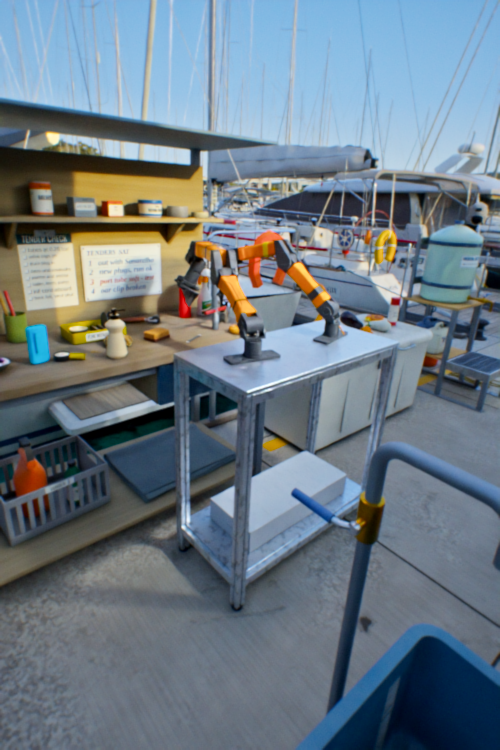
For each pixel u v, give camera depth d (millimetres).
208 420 2783
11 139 5473
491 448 2699
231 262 1583
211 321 2019
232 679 1339
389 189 10451
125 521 1741
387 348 1694
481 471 2458
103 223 1836
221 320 2043
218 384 1334
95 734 1189
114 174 1803
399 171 6209
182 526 1749
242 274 5332
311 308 6053
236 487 1375
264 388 1274
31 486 1676
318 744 597
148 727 1209
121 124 1398
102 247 1857
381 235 6152
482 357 3445
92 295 1894
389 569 1768
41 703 1255
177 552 1806
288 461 2030
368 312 5829
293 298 4535
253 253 1800
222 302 2000
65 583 1641
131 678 1329
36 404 3195
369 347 1657
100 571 1699
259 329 1449
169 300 2162
